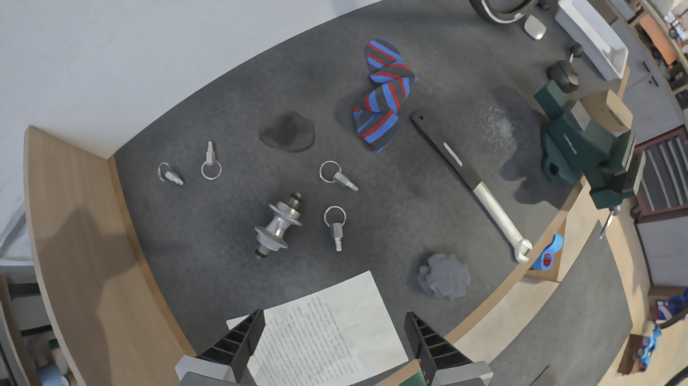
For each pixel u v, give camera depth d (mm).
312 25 458
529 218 347
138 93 331
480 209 354
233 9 322
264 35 411
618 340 804
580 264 1043
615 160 241
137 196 359
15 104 160
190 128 394
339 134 390
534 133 394
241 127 394
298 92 412
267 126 394
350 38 448
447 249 338
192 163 376
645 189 913
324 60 432
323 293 321
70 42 181
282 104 405
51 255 168
